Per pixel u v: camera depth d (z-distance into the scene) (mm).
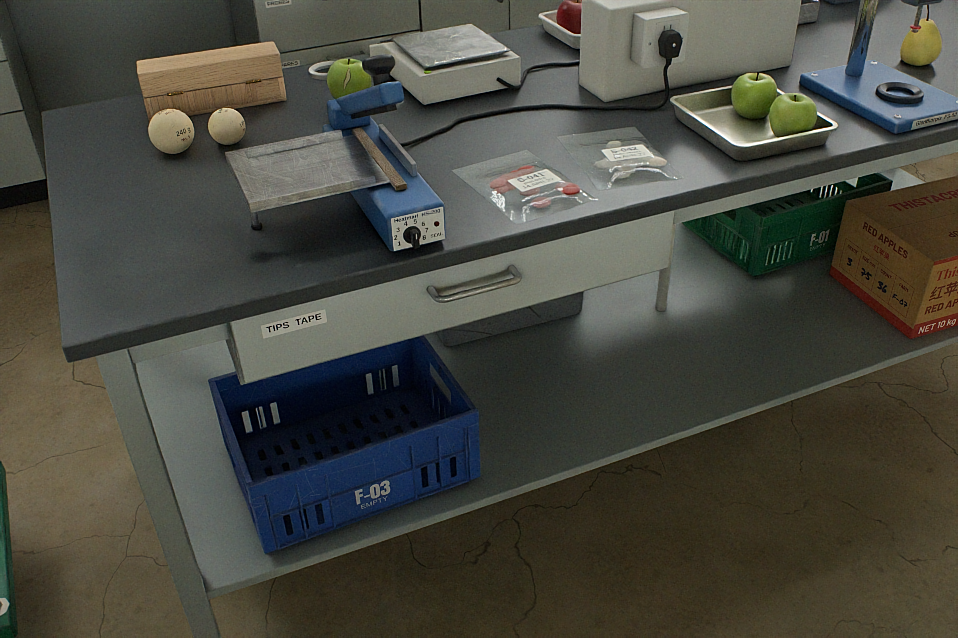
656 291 2130
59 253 1273
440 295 1287
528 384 1870
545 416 1790
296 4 3143
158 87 1603
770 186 1491
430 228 1237
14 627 1571
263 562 1515
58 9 3358
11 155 3030
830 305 2067
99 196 1408
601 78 1635
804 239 2171
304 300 1201
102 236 1308
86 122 1644
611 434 1744
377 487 1556
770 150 1447
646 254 1447
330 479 1499
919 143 1521
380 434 1760
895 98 1565
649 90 1673
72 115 1672
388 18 3302
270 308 1186
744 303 2082
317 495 1505
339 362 1739
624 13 1565
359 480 1529
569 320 2046
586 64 1673
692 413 1786
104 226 1331
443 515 1597
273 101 1688
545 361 1929
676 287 2141
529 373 1899
